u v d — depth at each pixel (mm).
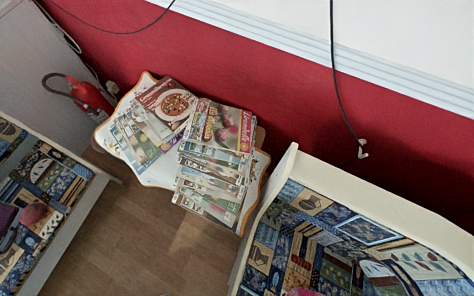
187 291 1080
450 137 499
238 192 672
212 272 1115
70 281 1102
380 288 659
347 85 521
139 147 773
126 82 1215
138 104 805
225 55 643
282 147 937
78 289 1087
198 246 1168
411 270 540
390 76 441
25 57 928
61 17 960
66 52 1089
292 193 574
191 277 1106
